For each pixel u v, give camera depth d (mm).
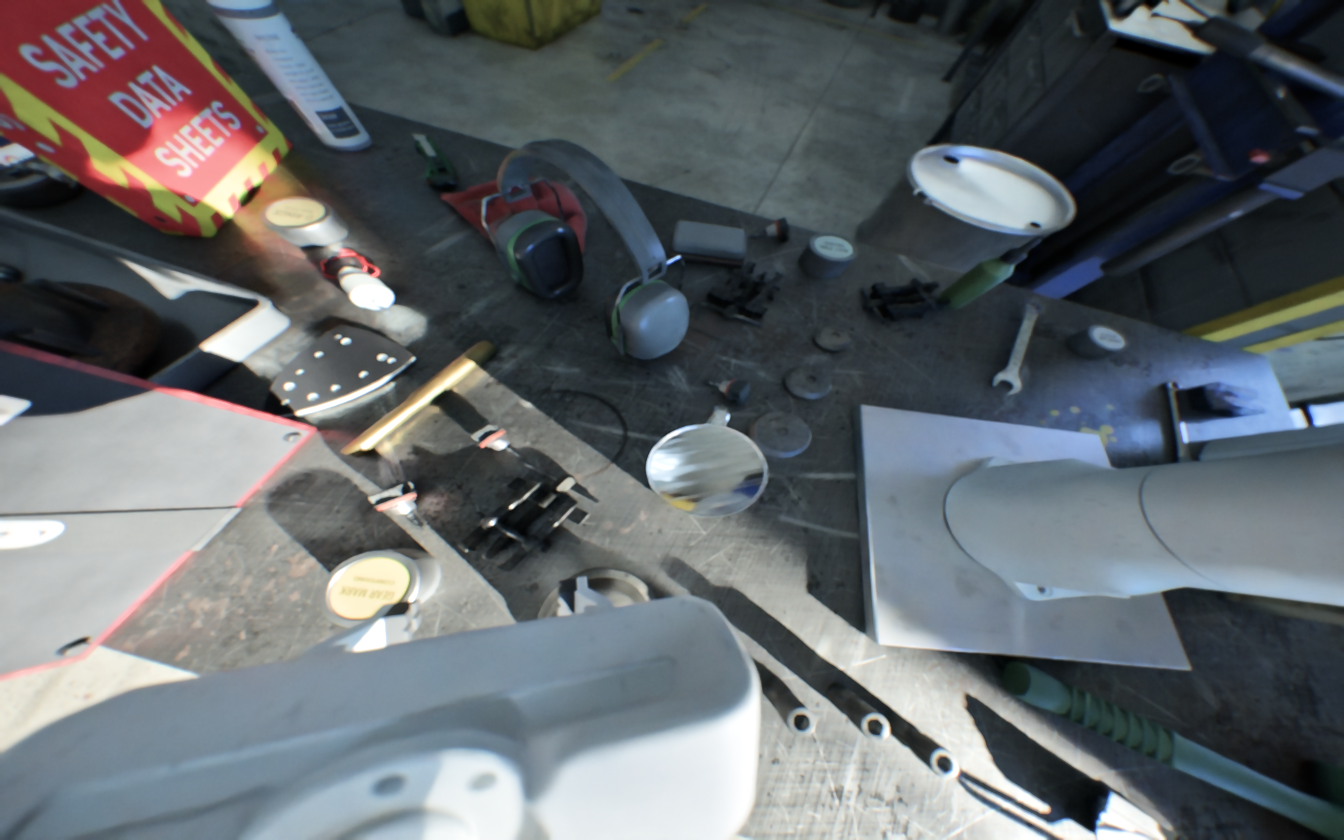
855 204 2030
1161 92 1215
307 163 498
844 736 287
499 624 293
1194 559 212
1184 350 536
